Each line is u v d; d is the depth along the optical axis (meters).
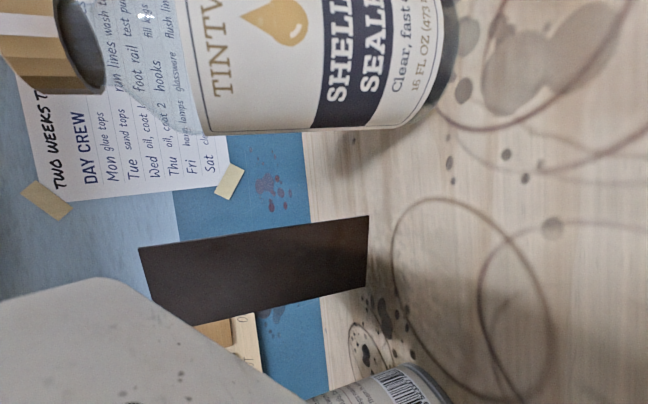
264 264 0.203
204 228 0.367
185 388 0.059
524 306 0.106
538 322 0.101
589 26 0.077
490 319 0.122
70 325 0.056
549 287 0.096
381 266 0.214
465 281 0.133
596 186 0.080
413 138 0.156
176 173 0.350
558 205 0.090
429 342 0.167
